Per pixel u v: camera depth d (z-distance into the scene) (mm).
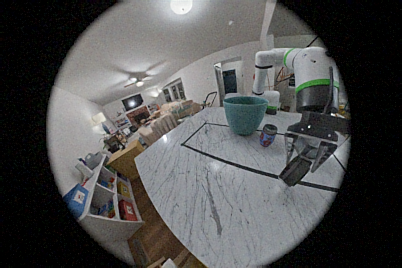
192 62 2417
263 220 95
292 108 1313
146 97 4564
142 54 994
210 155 389
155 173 342
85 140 629
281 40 611
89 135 794
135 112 3969
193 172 320
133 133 3458
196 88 3164
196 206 189
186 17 459
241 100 521
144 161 437
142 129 1610
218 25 659
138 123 4227
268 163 244
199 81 2859
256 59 303
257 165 259
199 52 1686
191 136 593
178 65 2387
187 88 3449
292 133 113
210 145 457
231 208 160
